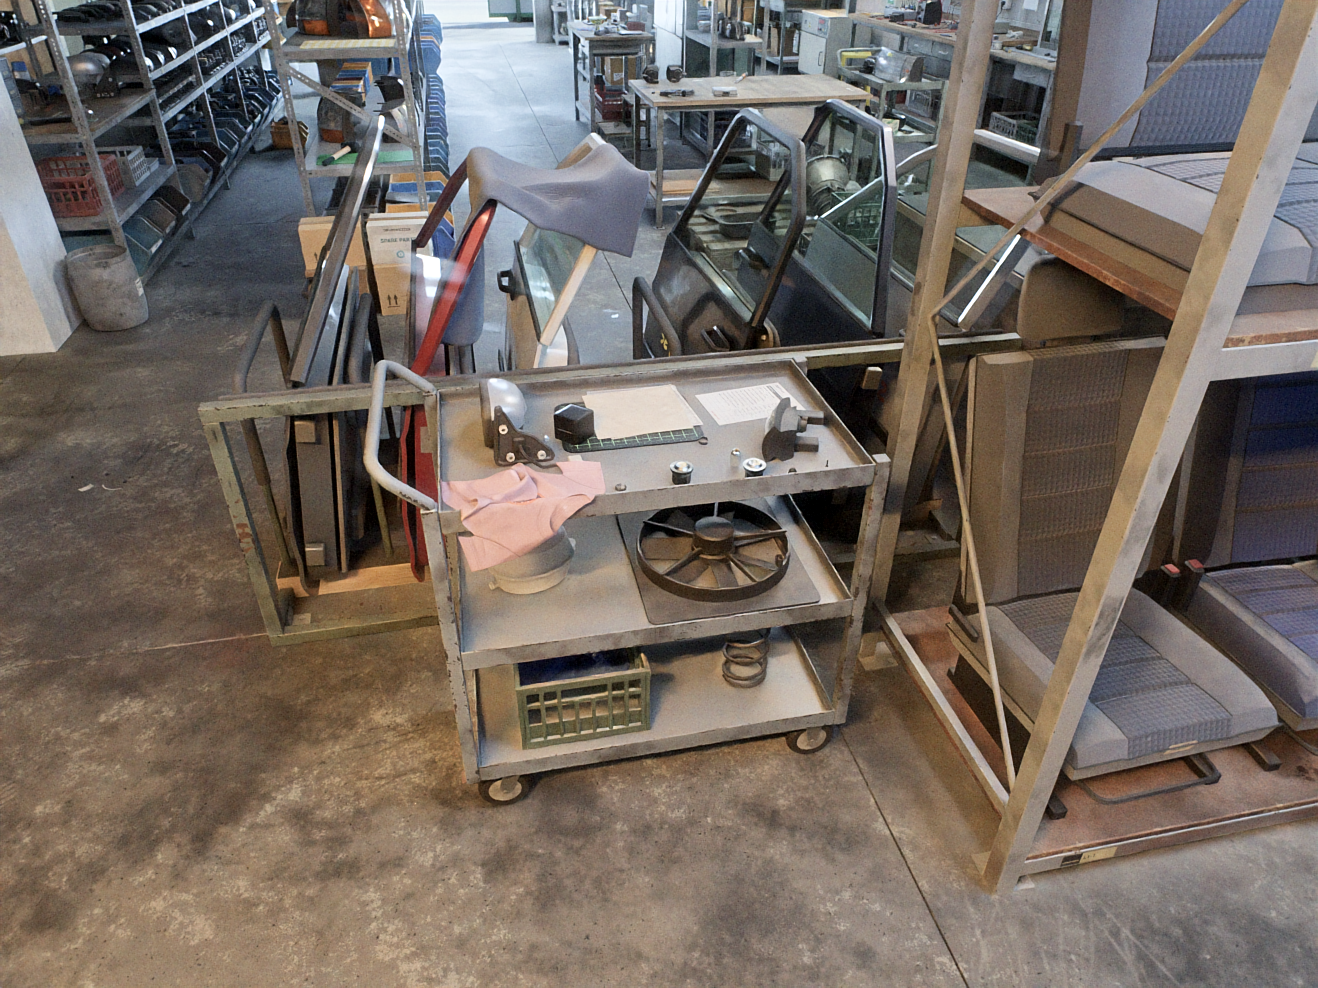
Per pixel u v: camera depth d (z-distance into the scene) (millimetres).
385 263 4580
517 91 10462
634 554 2089
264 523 3098
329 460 2407
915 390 2080
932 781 2189
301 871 1979
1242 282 1182
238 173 7186
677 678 2237
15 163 4093
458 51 13386
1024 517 2085
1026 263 2814
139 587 2804
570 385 2054
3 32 8450
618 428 1898
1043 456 2048
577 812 2110
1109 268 1466
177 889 1942
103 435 3611
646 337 3447
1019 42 7351
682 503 1689
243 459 3457
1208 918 1893
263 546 2986
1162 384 1288
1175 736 1837
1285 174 1106
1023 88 7620
